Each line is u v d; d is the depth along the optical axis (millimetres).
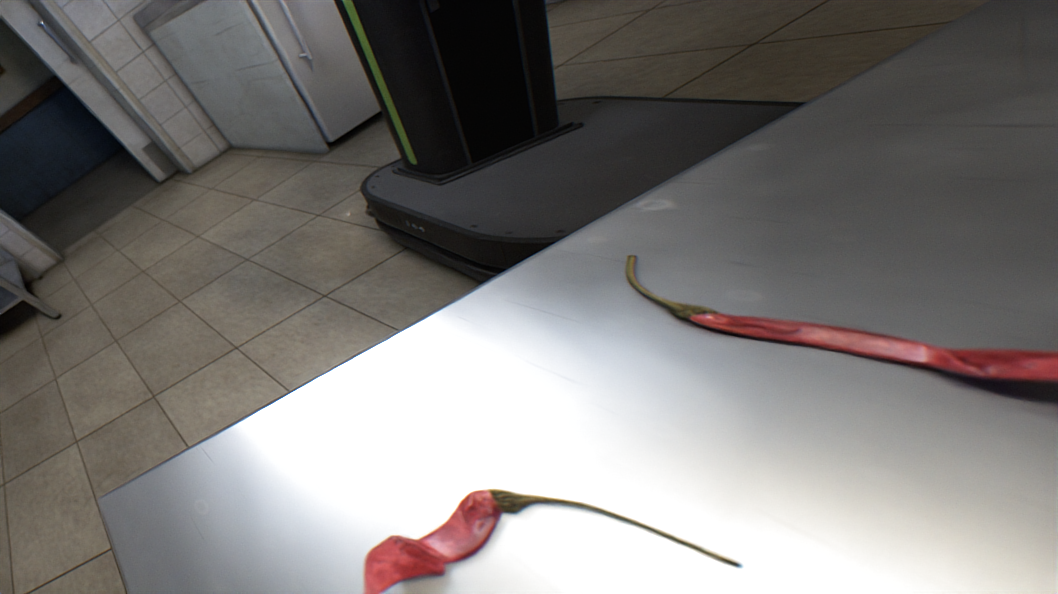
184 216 1691
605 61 1014
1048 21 153
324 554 157
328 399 201
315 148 1454
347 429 186
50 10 1501
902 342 116
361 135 1391
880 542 98
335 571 151
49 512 944
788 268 143
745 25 866
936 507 98
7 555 920
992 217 126
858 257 136
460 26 581
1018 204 125
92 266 1838
